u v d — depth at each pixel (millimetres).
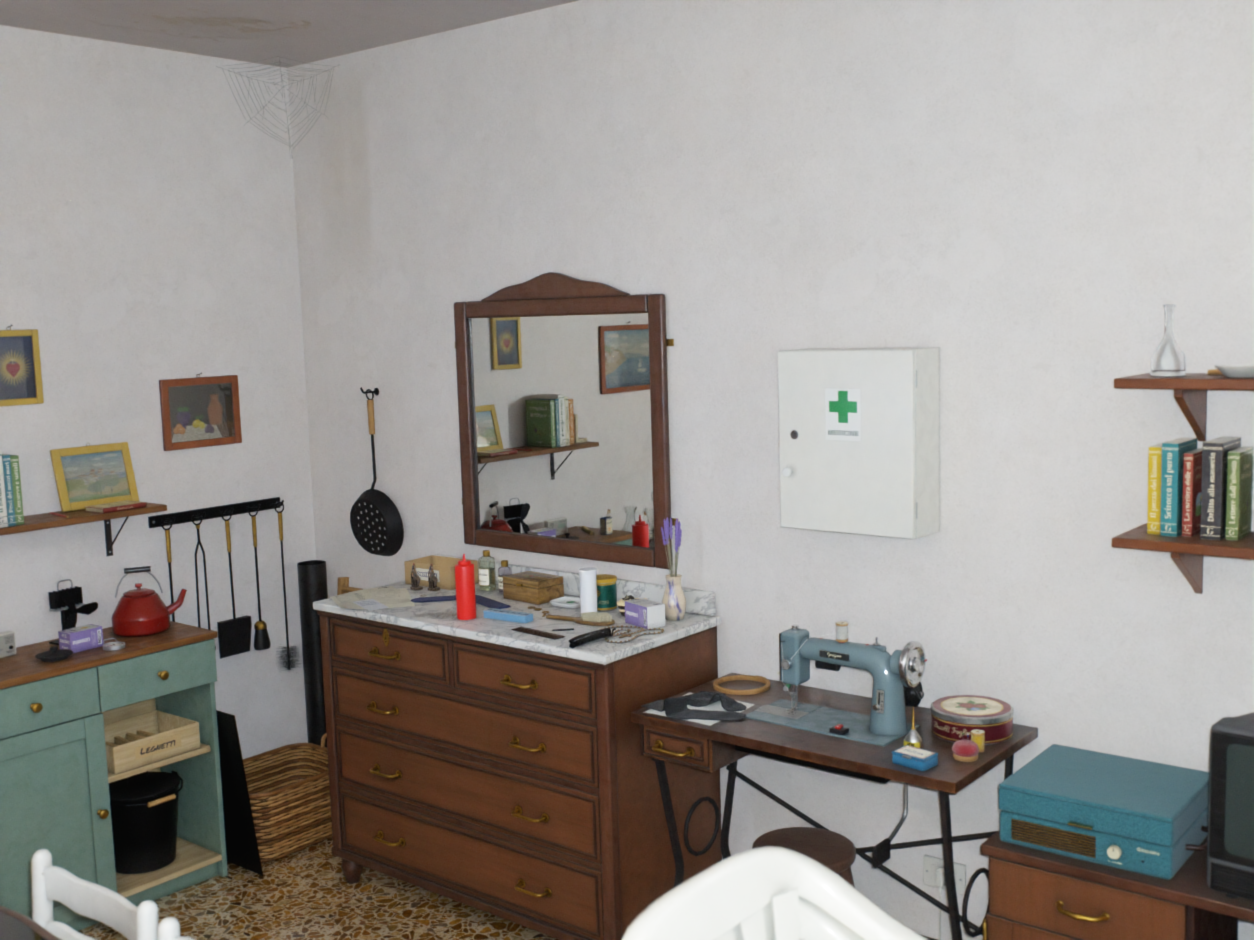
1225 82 2772
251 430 4693
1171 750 2999
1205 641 2925
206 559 4578
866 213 3336
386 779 4007
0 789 3685
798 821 3677
